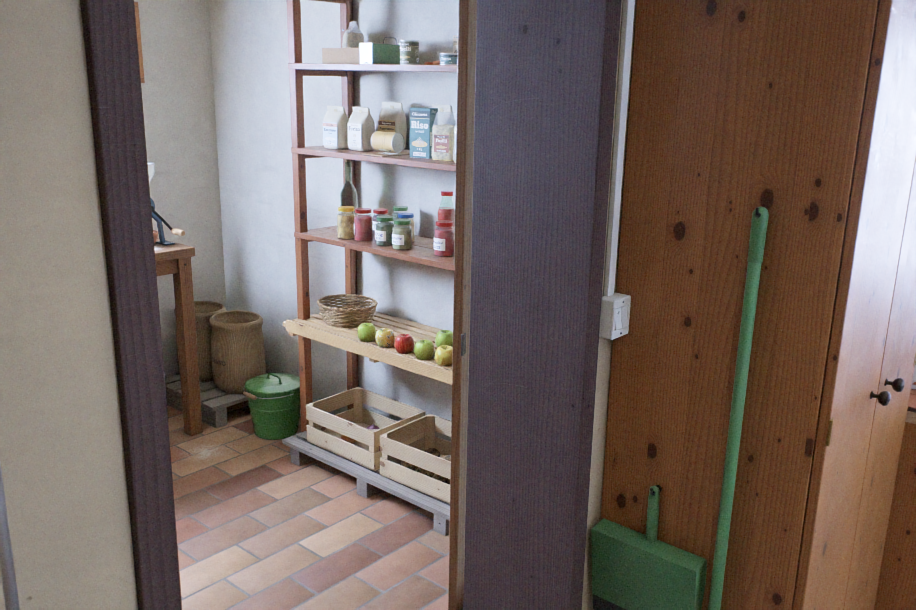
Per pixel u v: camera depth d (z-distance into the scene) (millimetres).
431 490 3173
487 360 1848
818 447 1528
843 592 1842
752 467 1616
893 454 1973
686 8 1531
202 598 2692
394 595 2726
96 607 965
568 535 1792
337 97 3685
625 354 1754
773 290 1524
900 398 1916
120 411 940
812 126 1427
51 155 834
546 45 1598
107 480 946
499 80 1685
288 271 4152
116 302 900
